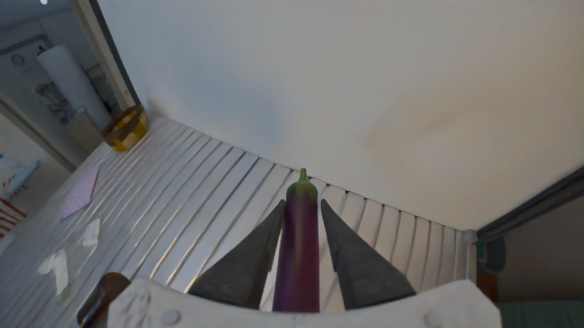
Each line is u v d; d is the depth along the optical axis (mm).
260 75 270
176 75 368
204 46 265
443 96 157
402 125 218
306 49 206
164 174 415
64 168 665
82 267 185
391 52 158
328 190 386
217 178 405
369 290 50
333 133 291
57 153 591
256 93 303
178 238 305
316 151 342
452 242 272
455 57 117
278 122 332
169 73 375
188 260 270
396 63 165
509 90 94
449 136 184
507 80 90
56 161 589
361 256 75
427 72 150
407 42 140
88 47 1473
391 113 215
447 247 267
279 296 120
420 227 311
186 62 317
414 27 123
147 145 489
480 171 179
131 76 523
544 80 59
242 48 242
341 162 331
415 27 122
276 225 118
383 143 256
